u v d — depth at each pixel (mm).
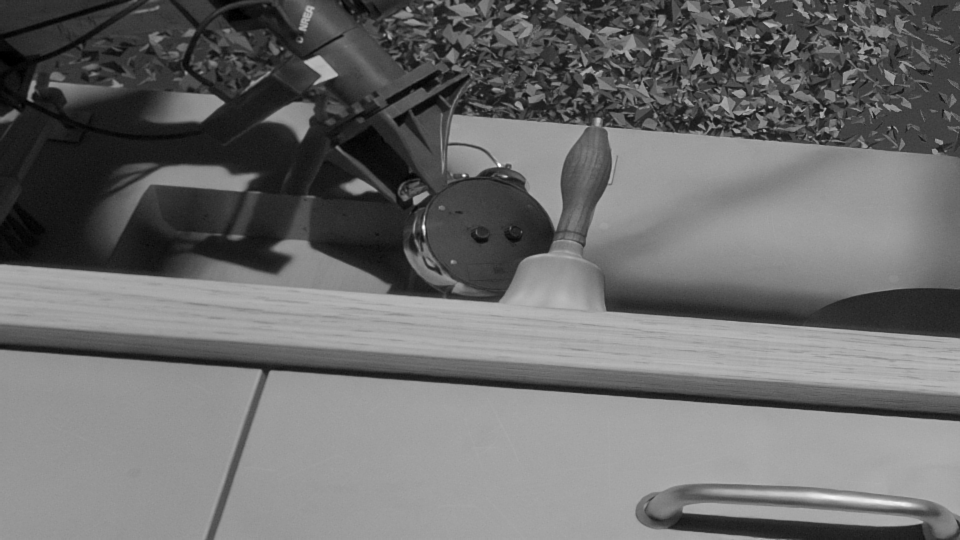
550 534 648
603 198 1344
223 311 663
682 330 679
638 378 675
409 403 677
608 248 1313
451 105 1137
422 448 665
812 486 672
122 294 663
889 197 1374
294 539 636
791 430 687
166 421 661
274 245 1261
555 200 1337
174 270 1231
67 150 1320
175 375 674
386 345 661
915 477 680
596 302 732
